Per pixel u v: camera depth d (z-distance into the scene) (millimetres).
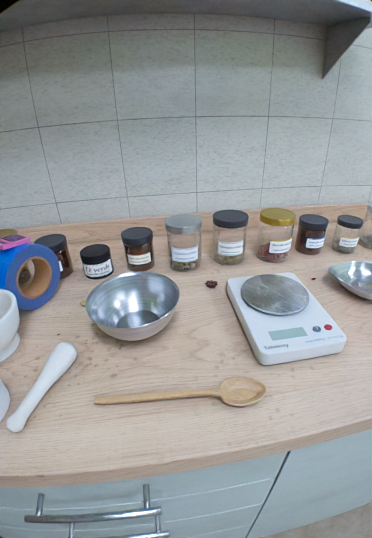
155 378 412
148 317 526
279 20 601
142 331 428
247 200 846
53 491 365
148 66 622
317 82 693
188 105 683
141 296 551
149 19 567
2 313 484
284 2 475
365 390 382
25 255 501
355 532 817
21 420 333
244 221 632
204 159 762
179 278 641
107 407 371
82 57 587
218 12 564
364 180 870
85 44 573
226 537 685
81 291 604
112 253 751
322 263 688
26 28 527
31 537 517
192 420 355
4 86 585
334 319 513
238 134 740
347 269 627
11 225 767
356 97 726
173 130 710
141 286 550
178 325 508
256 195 842
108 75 618
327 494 602
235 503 504
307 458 432
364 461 511
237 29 604
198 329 499
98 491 380
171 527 541
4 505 388
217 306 553
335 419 348
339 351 436
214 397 384
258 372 418
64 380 408
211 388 377
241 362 435
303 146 783
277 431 339
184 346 465
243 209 854
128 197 784
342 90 711
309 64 666
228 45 621
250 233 847
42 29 537
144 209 810
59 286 621
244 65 650
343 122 760
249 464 401
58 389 394
